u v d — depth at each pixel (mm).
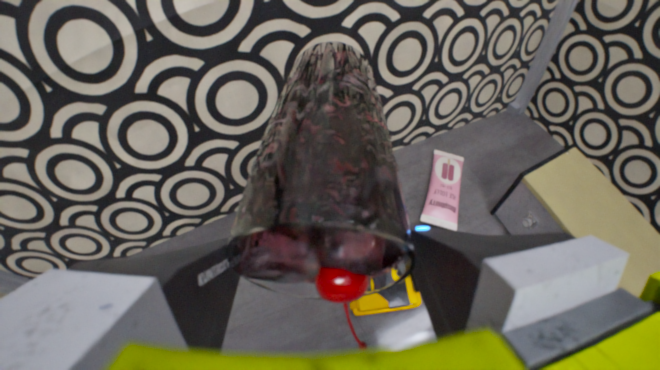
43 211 229
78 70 160
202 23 194
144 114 230
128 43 171
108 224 307
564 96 438
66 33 134
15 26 107
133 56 182
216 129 294
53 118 172
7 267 244
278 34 239
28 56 126
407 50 322
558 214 262
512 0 306
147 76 203
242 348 292
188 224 396
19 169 179
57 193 226
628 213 248
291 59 269
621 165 359
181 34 192
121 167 258
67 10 123
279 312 324
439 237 71
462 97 456
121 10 148
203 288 60
